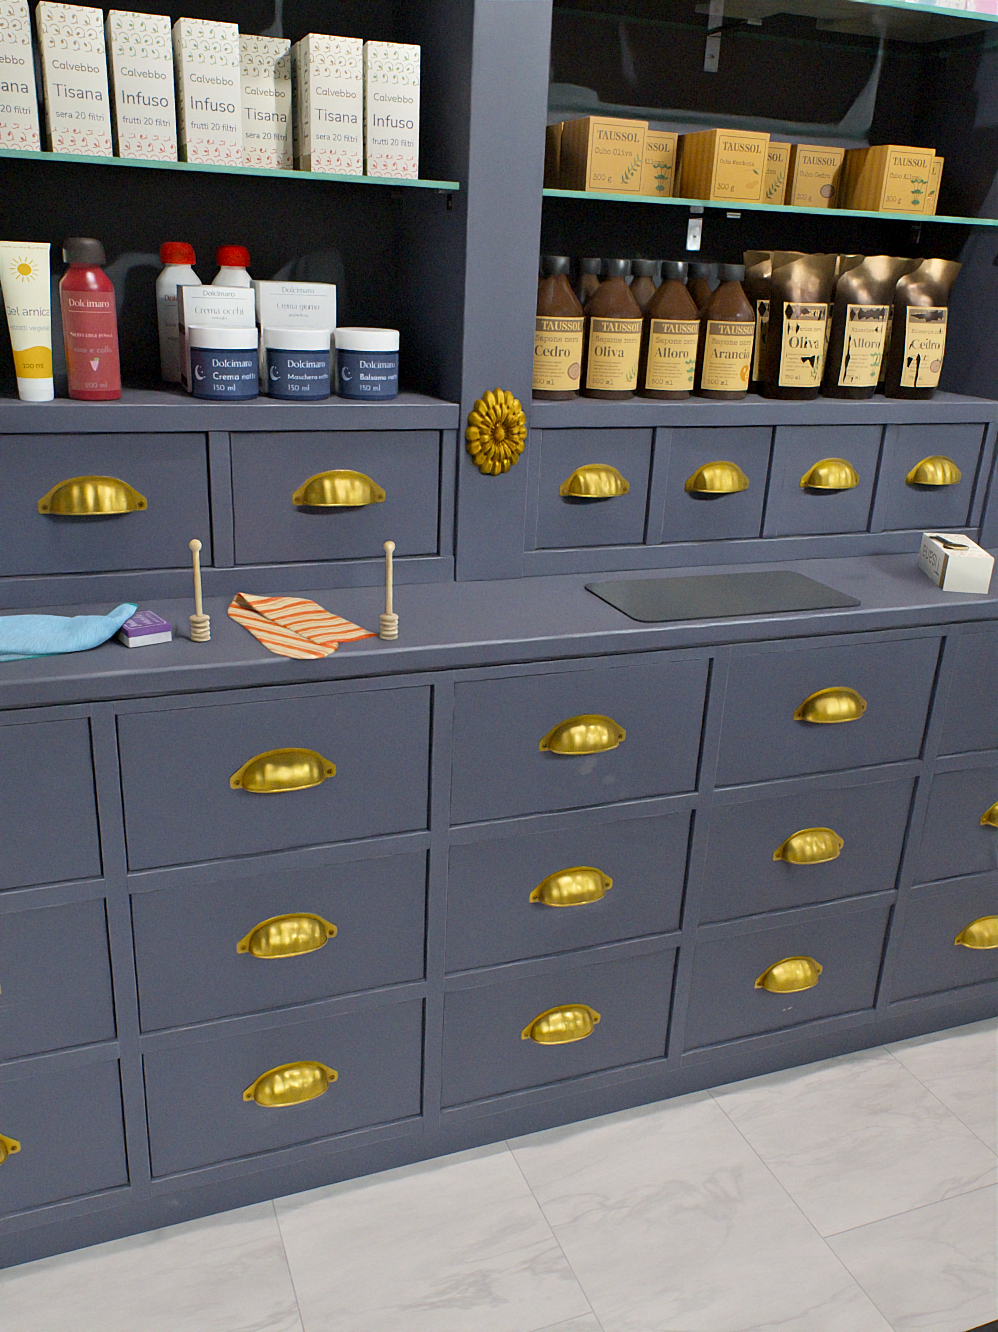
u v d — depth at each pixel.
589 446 1.495
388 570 1.225
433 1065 1.466
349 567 1.420
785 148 1.600
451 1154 1.568
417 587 1.447
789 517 1.651
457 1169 1.543
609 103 1.650
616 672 1.370
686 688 1.417
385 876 1.348
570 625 1.325
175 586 1.348
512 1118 1.589
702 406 1.525
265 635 1.233
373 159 1.307
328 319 1.419
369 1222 1.453
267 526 1.374
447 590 1.440
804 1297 1.378
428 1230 1.446
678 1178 1.546
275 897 1.303
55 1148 1.309
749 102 1.727
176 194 1.484
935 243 1.819
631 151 1.431
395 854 1.343
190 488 1.326
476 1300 1.353
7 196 1.416
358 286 1.607
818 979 1.665
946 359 1.817
